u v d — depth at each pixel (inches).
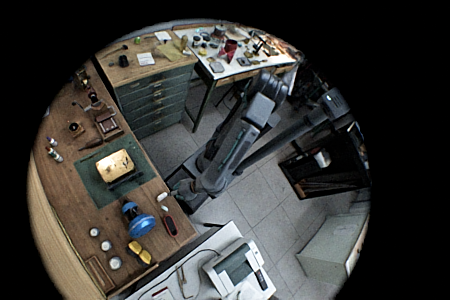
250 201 78.54
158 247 31.38
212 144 28.21
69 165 29.75
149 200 32.66
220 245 41.01
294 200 85.84
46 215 13.36
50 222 13.37
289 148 92.30
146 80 40.55
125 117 49.80
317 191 79.05
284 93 14.38
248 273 35.99
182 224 33.42
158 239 31.67
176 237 32.62
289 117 98.04
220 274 33.54
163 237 31.99
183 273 36.94
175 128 75.80
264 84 14.21
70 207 28.47
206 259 38.48
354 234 60.81
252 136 16.61
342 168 70.41
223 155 17.57
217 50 46.42
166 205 33.33
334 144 68.25
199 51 42.85
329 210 92.29
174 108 61.95
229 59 44.68
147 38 39.90
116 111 34.34
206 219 71.21
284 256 77.79
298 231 82.81
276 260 76.21
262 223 77.95
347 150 63.73
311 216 87.19
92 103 30.24
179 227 33.15
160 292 35.00
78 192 29.37
